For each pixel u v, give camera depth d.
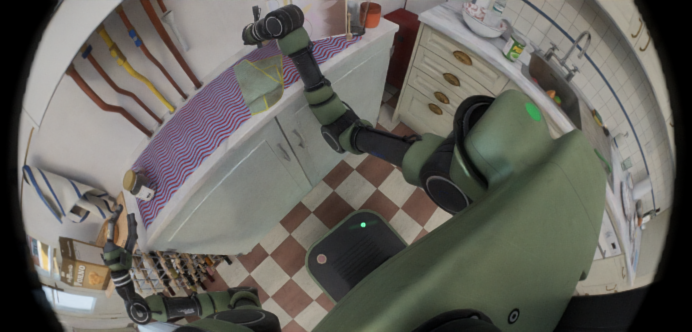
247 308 0.277
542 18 0.573
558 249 0.085
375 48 0.722
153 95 0.465
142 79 0.359
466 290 0.084
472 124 0.220
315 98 0.514
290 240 1.214
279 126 0.640
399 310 0.084
